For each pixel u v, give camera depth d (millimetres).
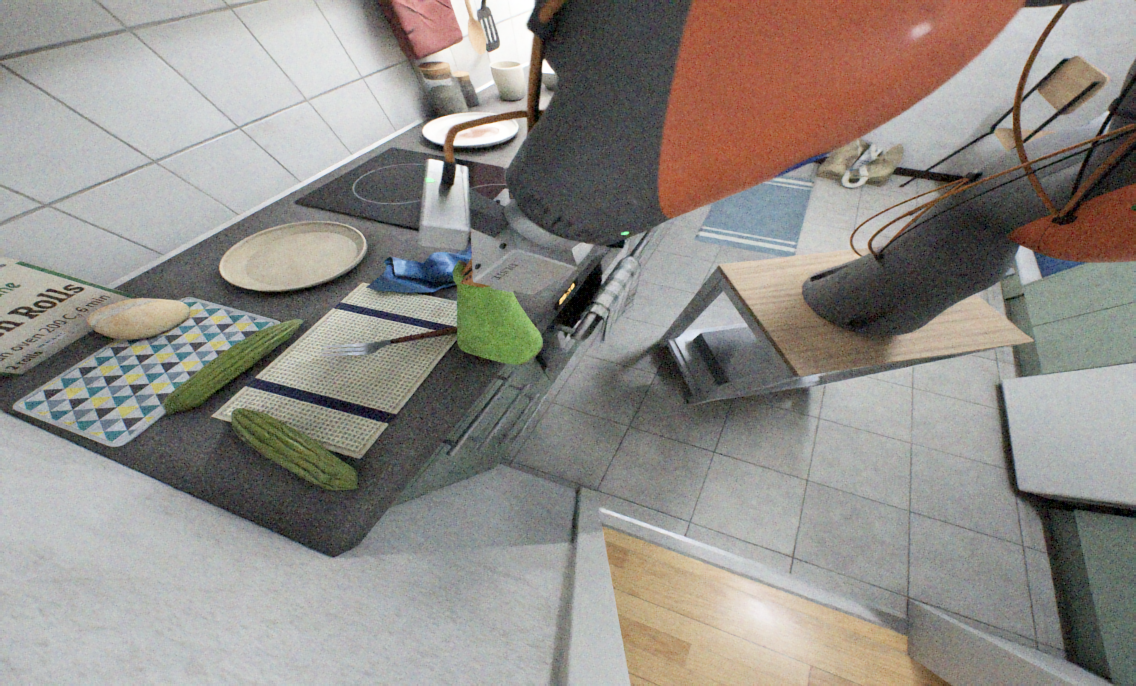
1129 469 874
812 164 2234
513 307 379
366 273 535
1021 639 886
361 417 396
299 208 634
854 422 1224
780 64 109
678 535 1022
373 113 729
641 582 957
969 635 780
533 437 1195
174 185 523
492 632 287
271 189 637
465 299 330
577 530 610
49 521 255
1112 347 1075
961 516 1050
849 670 853
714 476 1119
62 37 385
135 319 433
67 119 414
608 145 147
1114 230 335
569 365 1363
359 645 231
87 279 494
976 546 1005
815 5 97
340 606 262
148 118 468
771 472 1126
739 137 131
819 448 1171
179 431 390
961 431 1204
